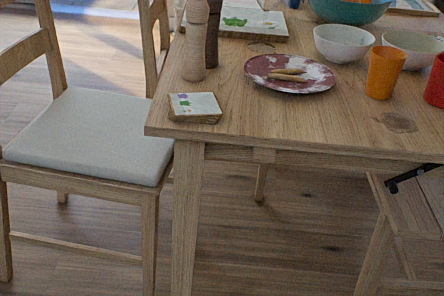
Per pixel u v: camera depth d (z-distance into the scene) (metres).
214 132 0.911
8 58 1.336
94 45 3.130
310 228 1.854
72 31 3.295
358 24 1.414
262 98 1.041
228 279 1.611
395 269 1.713
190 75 1.071
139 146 1.345
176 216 1.111
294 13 1.548
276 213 1.909
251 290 1.581
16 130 2.239
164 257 1.668
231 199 1.957
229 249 1.725
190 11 1.002
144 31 1.602
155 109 0.963
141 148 1.338
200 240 1.750
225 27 1.327
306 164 1.047
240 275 1.630
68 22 3.428
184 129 0.910
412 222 1.219
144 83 2.744
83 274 1.577
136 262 1.391
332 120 0.987
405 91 1.132
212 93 1.005
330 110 1.022
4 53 1.322
